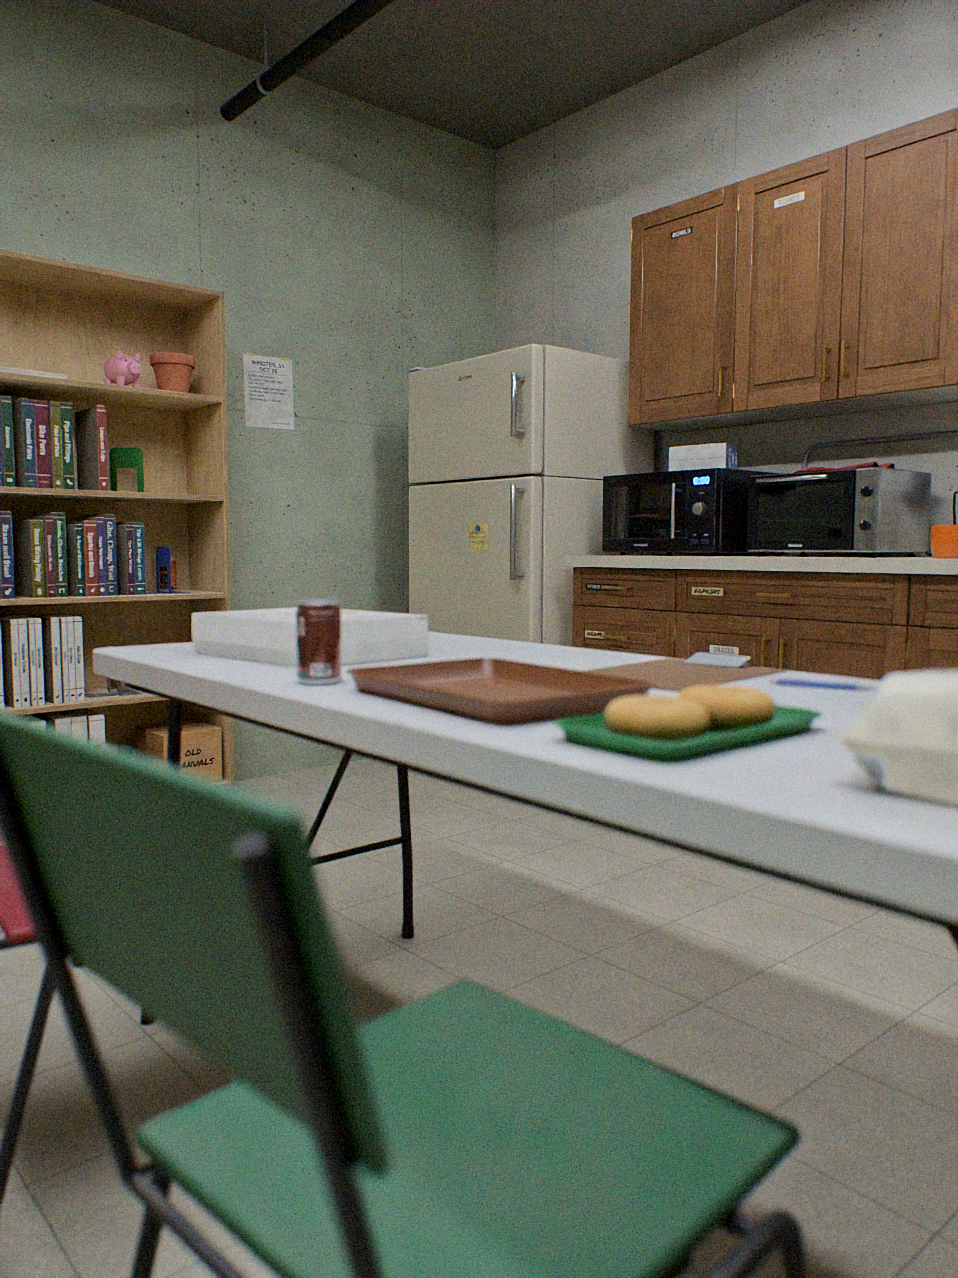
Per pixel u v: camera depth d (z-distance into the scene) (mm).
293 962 428
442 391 3701
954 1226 1311
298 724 1237
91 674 3400
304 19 3361
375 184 4042
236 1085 844
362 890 2595
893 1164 1443
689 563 2986
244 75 3625
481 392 3529
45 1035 1818
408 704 1192
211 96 3547
